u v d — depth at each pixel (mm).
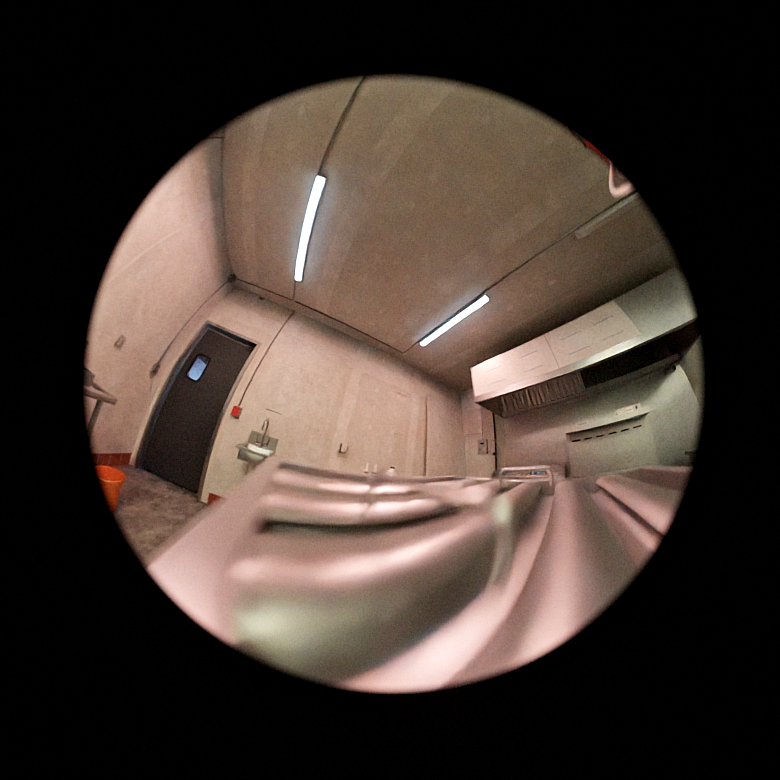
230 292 1497
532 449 1918
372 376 2512
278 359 1759
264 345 1690
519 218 699
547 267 958
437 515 149
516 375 1624
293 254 1267
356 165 551
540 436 1881
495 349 2256
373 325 2254
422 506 138
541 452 1772
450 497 54
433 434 2706
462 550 54
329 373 2120
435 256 1239
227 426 1186
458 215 848
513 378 1650
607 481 93
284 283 1618
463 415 3486
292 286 1671
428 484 68
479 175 513
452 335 2191
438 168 539
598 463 728
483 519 88
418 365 3061
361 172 606
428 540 63
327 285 1671
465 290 1510
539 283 1140
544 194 437
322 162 490
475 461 2754
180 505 483
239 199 569
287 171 497
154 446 563
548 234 697
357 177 642
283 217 876
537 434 1937
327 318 2202
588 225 414
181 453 786
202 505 692
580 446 956
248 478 80
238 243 996
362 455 1998
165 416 744
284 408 1641
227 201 531
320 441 1762
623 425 606
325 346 2211
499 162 376
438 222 940
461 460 2855
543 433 1855
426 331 2215
